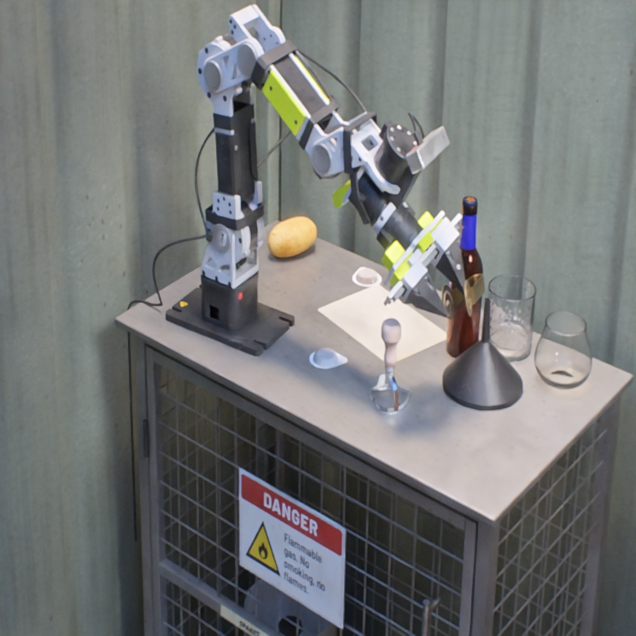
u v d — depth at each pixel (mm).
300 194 2870
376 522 2903
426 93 2627
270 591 2913
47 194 2452
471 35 2503
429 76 2612
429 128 2644
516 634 2806
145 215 2659
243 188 2425
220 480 3031
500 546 2802
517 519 2727
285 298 2614
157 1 2535
